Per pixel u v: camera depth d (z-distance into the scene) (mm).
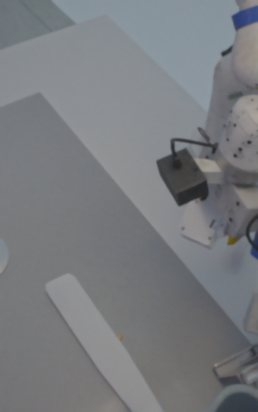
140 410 1032
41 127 1415
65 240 1236
